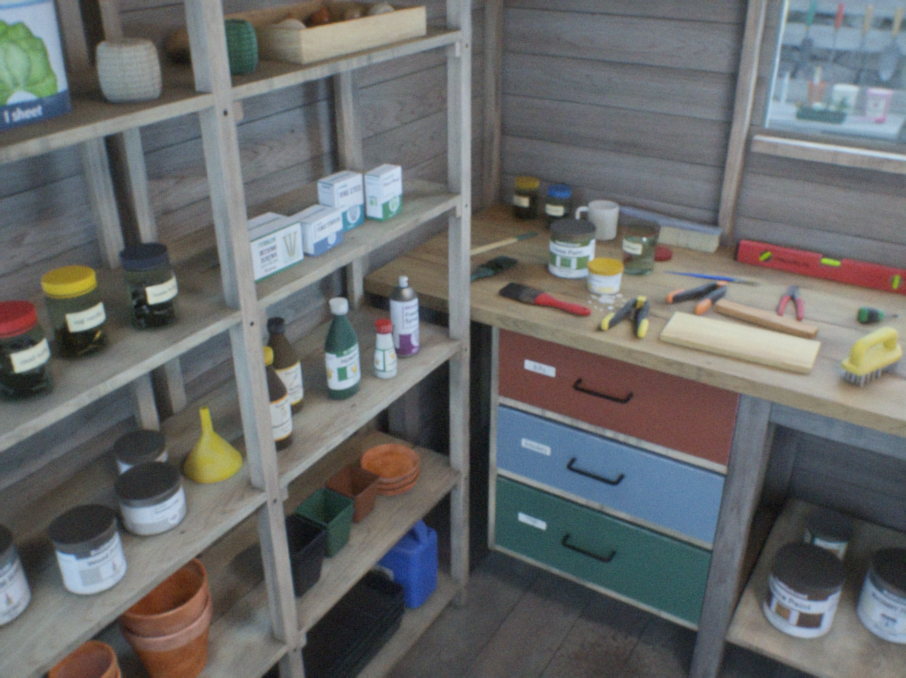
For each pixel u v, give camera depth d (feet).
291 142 5.949
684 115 7.246
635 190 7.760
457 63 5.371
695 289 6.406
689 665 6.964
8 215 4.295
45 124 3.246
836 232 6.972
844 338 5.859
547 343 6.258
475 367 9.291
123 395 5.222
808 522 7.027
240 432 5.243
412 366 5.952
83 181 4.618
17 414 3.377
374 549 6.039
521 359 6.446
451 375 6.471
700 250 7.283
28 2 3.166
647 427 6.087
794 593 6.324
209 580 5.771
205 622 4.875
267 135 5.732
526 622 7.396
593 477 6.354
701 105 7.136
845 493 7.850
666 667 6.950
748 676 6.856
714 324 5.949
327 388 5.698
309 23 5.343
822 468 7.874
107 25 4.349
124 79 3.484
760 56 6.733
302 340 6.301
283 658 5.375
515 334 6.381
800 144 6.715
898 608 6.273
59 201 4.523
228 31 3.924
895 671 6.177
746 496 5.875
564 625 7.362
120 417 5.244
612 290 6.496
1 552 3.766
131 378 3.715
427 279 6.776
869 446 5.275
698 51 6.971
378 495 6.575
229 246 4.059
